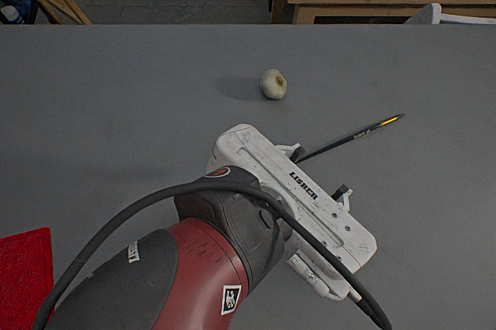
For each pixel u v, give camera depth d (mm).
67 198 454
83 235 433
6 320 388
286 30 581
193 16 1772
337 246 296
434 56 560
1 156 479
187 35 575
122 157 479
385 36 577
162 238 217
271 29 582
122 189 459
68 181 464
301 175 339
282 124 503
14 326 385
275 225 260
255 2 1818
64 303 186
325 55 559
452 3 825
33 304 395
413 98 524
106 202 452
